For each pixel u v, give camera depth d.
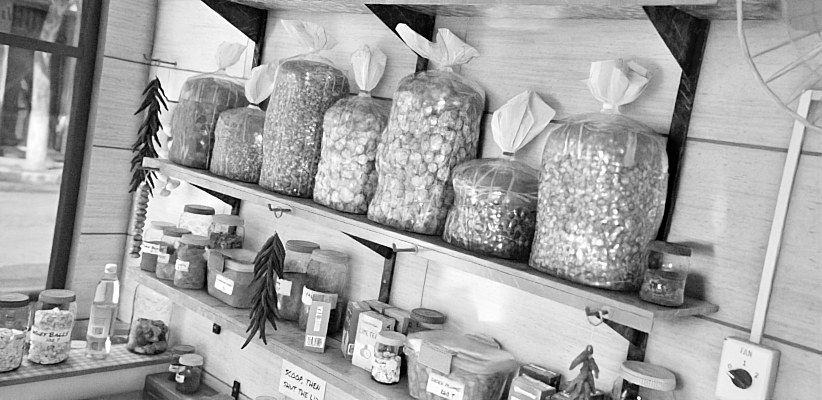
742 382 1.376
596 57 1.670
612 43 1.646
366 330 1.854
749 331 1.432
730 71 1.478
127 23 2.915
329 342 2.022
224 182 2.169
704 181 1.498
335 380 1.808
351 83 2.209
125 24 2.911
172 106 2.874
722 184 1.475
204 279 2.368
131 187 3.029
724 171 1.474
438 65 1.982
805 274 1.375
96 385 2.536
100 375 2.539
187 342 2.715
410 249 1.644
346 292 2.175
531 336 1.744
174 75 2.875
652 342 1.552
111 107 2.925
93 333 2.565
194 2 2.803
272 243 1.943
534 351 1.737
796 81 1.402
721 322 1.465
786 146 1.406
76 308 2.969
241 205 2.547
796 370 1.379
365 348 1.854
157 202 2.911
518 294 1.774
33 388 2.403
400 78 2.074
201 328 2.662
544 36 1.764
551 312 1.712
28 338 2.608
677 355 1.517
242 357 2.492
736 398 1.404
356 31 2.205
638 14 1.548
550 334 1.711
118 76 2.924
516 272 1.474
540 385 1.546
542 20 1.771
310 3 2.157
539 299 1.734
